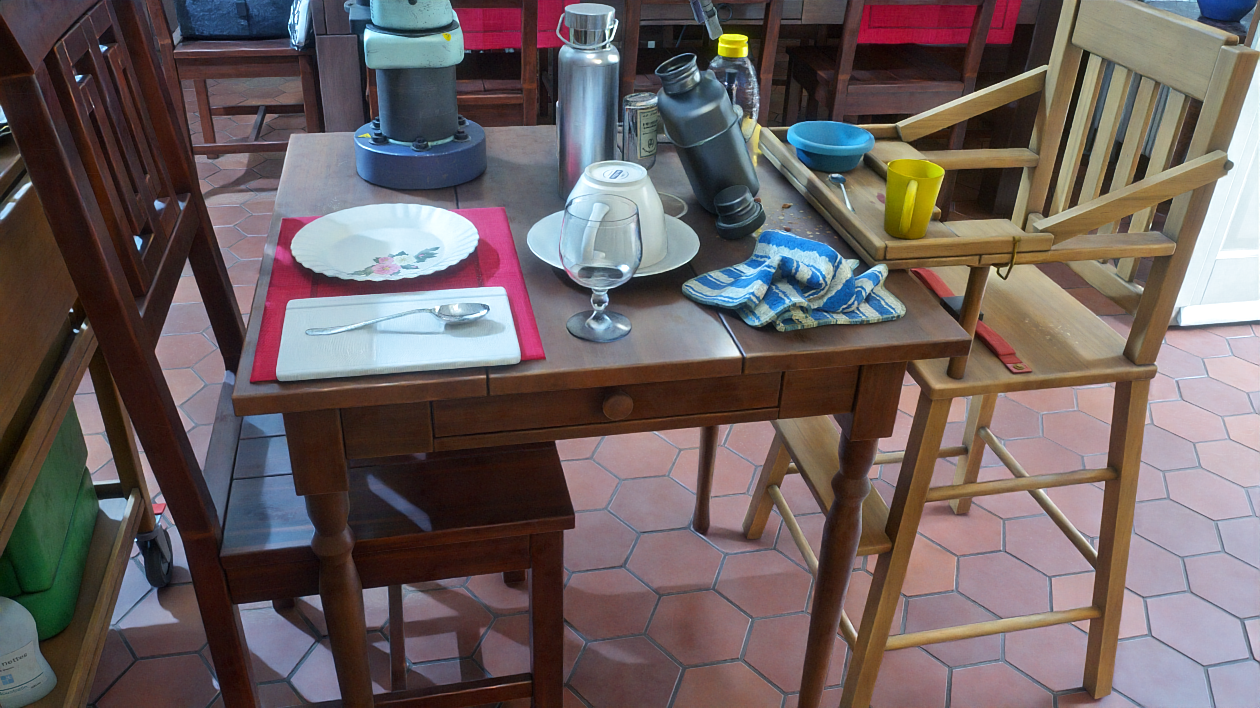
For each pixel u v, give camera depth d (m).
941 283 1.484
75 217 0.882
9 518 1.069
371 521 1.151
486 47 2.649
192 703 1.489
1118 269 1.347
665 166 1.382
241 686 1.204
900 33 2.878
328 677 1.543
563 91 1.194
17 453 1.130
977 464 1.861
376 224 1.150
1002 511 1.957
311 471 0.986
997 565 1.822
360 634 1.123
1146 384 1.333
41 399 1.262
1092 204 1.150
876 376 1.077
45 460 1.305
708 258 1.132
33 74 0.812
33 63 0.815
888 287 1.088
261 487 1.195
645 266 1.078
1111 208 1.149
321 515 1.021
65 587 1.322
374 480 1.215
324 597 1.083
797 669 1.595
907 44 3.327
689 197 1.287
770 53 2.718
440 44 1.210
